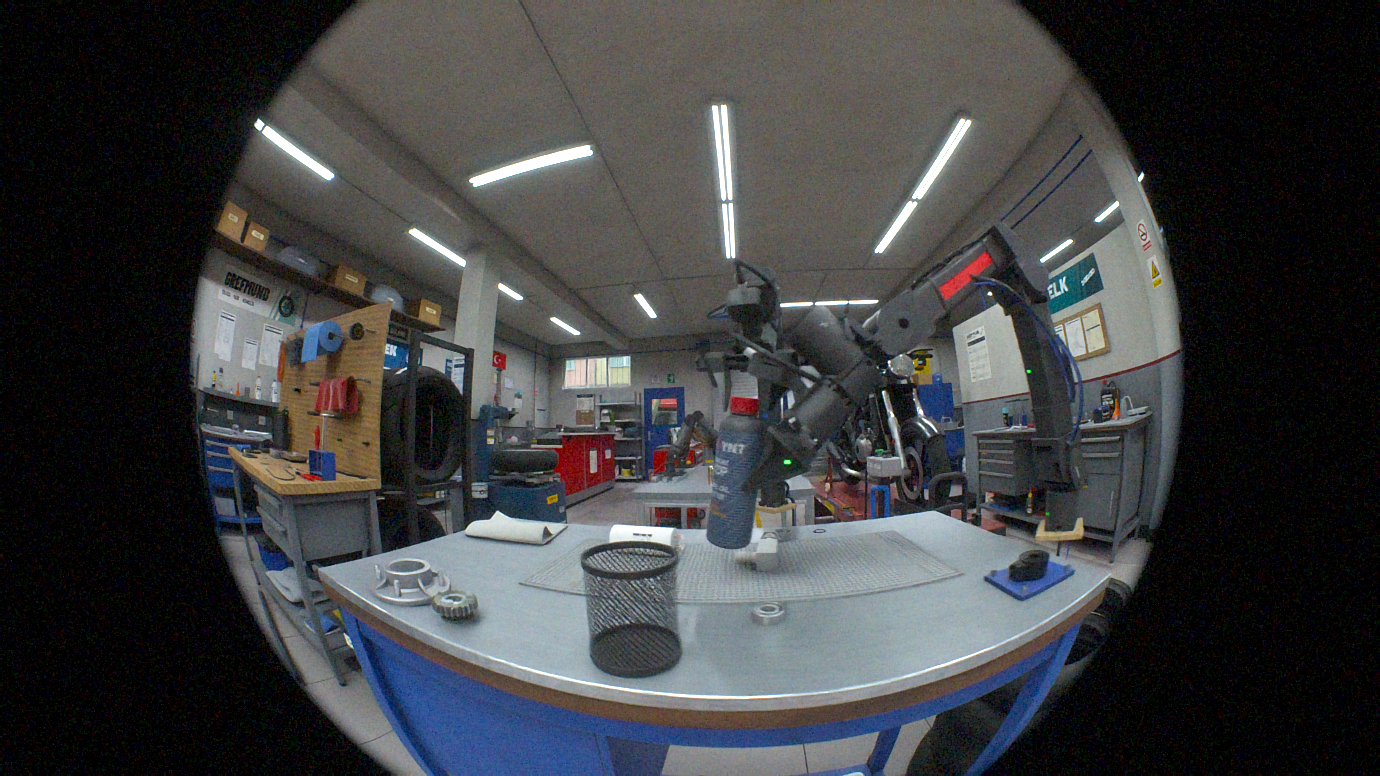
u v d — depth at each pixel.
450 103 1.794
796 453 0.350
